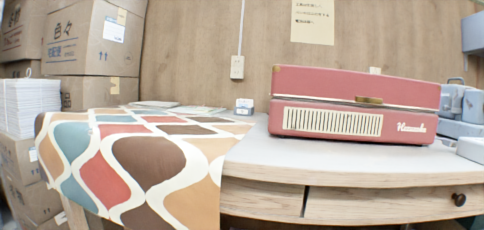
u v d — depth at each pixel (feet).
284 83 1.245
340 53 2.430
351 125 1.189
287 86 1.244
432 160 0.857
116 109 1.926
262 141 1.213
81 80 1.841
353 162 0.884
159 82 2.908
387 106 1.142
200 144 0.980
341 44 2.416
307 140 1.296
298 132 1.257
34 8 1.793
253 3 2.560
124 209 0.947
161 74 2.890
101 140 0.966
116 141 0.954
